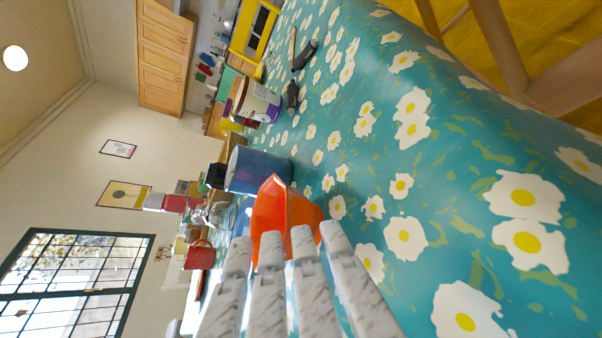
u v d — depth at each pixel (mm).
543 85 405
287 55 521
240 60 3155
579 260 74
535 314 80
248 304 338
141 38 2995
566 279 75
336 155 230
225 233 644
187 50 3196
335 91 267
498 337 87
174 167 3521
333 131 248
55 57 2829
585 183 87
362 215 175
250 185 284
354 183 194
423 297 116
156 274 2542
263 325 69
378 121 184
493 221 97
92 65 3490
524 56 666
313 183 258
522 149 99
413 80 156
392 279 135
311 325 67
